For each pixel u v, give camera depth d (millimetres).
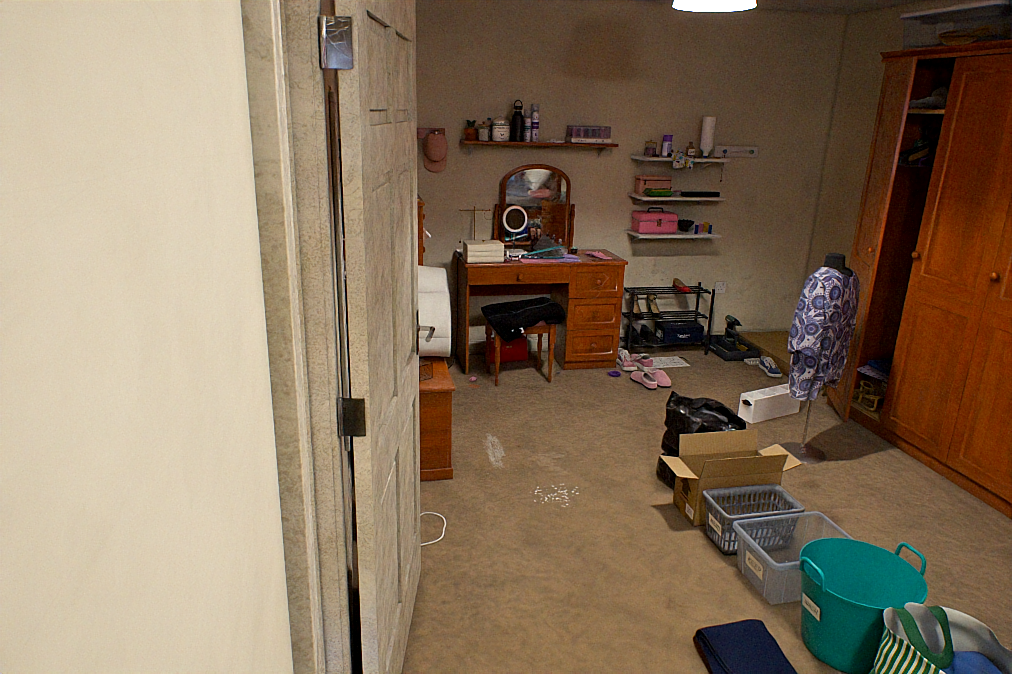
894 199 4107
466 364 4759
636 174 5049
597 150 4935
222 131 362
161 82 247
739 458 3006
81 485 163
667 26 4775
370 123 1550
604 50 4739
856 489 3453
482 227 4940
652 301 5299
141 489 207
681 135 5029
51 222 152
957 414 3478
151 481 217
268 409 503
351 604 2429
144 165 222
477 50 4576
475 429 3974
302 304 1459
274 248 492
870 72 4812
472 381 4659
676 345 5520
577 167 4946
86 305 170
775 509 3068
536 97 4743
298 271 1436
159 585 221
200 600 275
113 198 192
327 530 1643
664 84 4892
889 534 3086
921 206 4158
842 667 2300
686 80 4914
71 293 161
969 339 3390
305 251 1439
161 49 248
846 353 3654
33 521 139
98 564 171
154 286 228
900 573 2403
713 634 2331
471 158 4779
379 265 1666
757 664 2245
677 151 4875
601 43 4721
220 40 366
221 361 336
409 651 2342
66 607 152
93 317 174
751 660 2257
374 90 1542
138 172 216
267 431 493
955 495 3426
